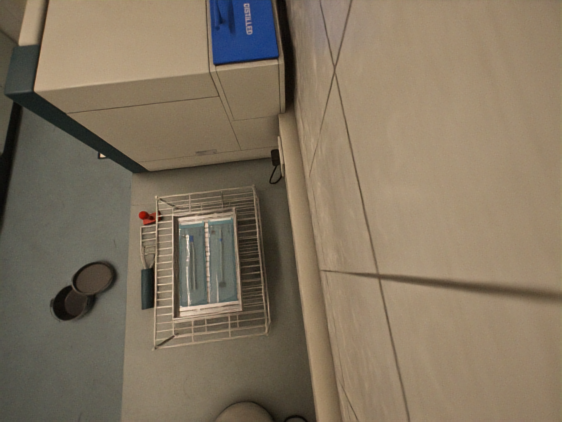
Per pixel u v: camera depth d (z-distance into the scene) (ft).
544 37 0.183
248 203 2.681
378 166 0.506
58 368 4.920
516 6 0.200
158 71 1.509
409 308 0.446
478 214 0.264
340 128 0.748
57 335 5.079
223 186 2.737
